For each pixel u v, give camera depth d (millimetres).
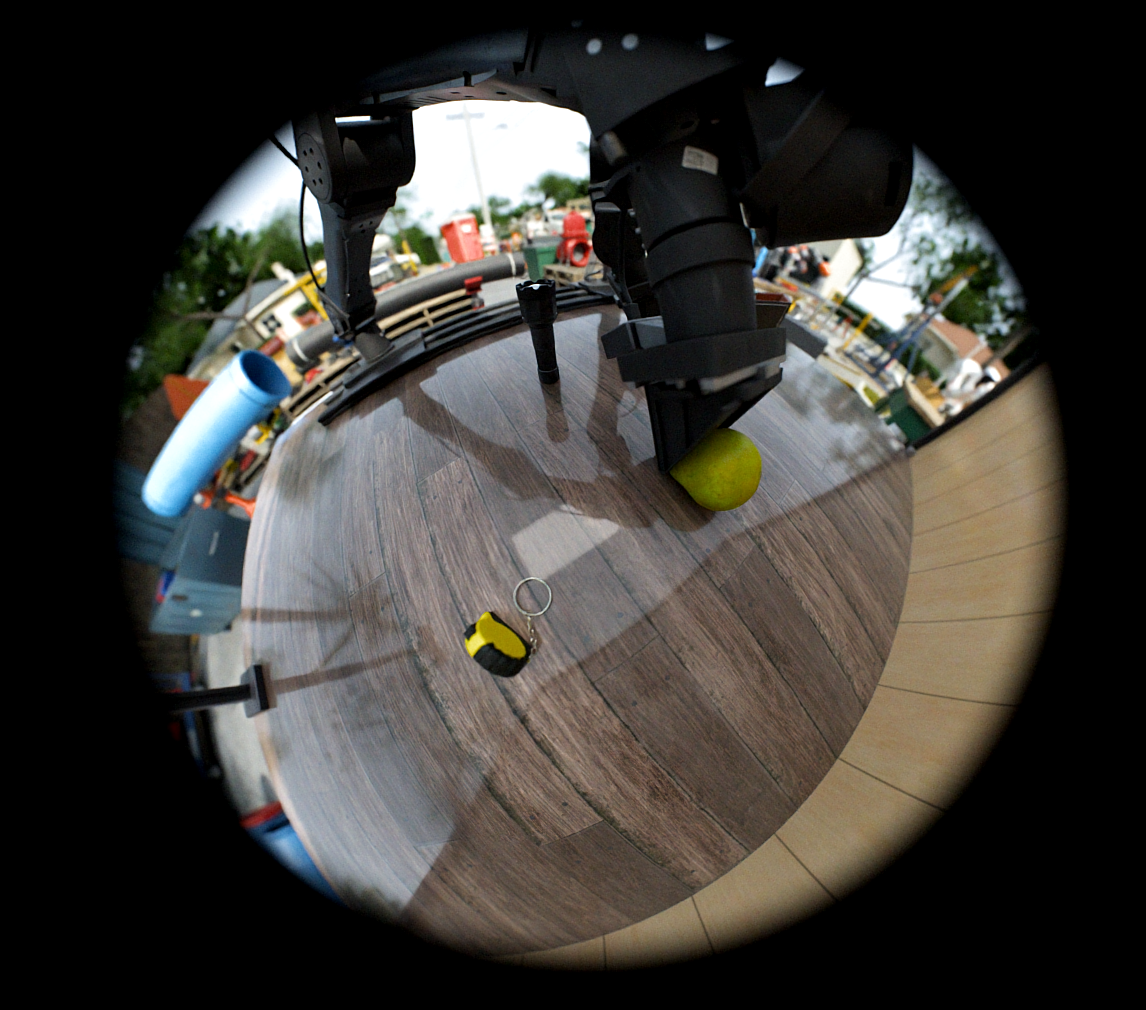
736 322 74
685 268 64
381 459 202
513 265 675
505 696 112
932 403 549
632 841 55
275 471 201
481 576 151
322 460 206
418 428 222
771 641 125
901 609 114
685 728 101
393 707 97
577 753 95
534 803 73
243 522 604
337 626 118
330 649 107
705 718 103
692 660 124
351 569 144
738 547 161
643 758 92
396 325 1571
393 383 278
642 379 110
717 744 92
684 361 80
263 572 125
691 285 70
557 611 141
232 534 500
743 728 95
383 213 75
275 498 176
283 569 132
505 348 302
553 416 224
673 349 81
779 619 132
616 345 147
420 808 56
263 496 177
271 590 118
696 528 169
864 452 225
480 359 289
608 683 119
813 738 78
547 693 115
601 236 136
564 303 360
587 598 146
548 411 228
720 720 101
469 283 630
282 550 142
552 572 154
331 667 100
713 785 75
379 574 145
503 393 245
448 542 162
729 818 57
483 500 179
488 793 74
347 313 163
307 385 1215
